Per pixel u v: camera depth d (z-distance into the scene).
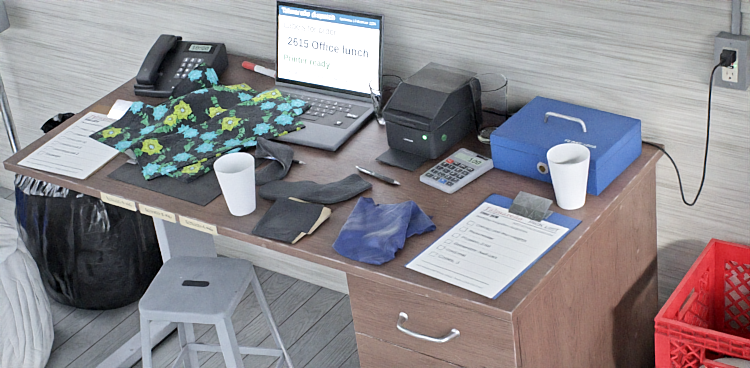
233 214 3.163
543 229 2.953
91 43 4.253
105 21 4.158
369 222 3.043
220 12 3.863
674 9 3.027
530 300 2.785
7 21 4.336
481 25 3.355
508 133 3.148
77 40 4.285
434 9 3.404
